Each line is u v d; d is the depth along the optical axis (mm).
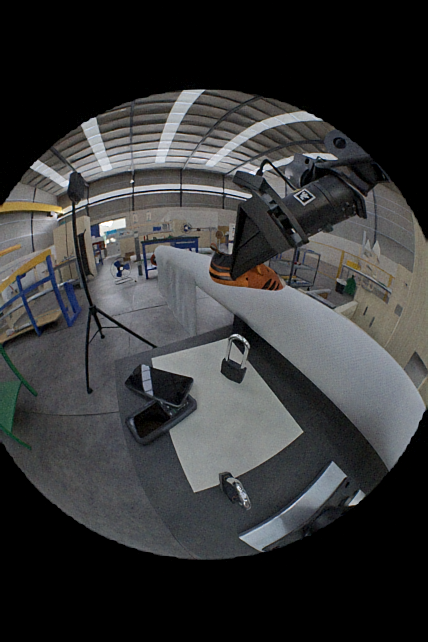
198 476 134
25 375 640
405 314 149
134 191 11197
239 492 61
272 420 208
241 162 9183
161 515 64
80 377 856
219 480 124
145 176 10391
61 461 258
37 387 619
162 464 146
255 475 129
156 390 241
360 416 100
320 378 181
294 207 106
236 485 70
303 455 138
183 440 185
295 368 303
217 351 358
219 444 180
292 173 105
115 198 10731
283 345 248
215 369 312
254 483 117
